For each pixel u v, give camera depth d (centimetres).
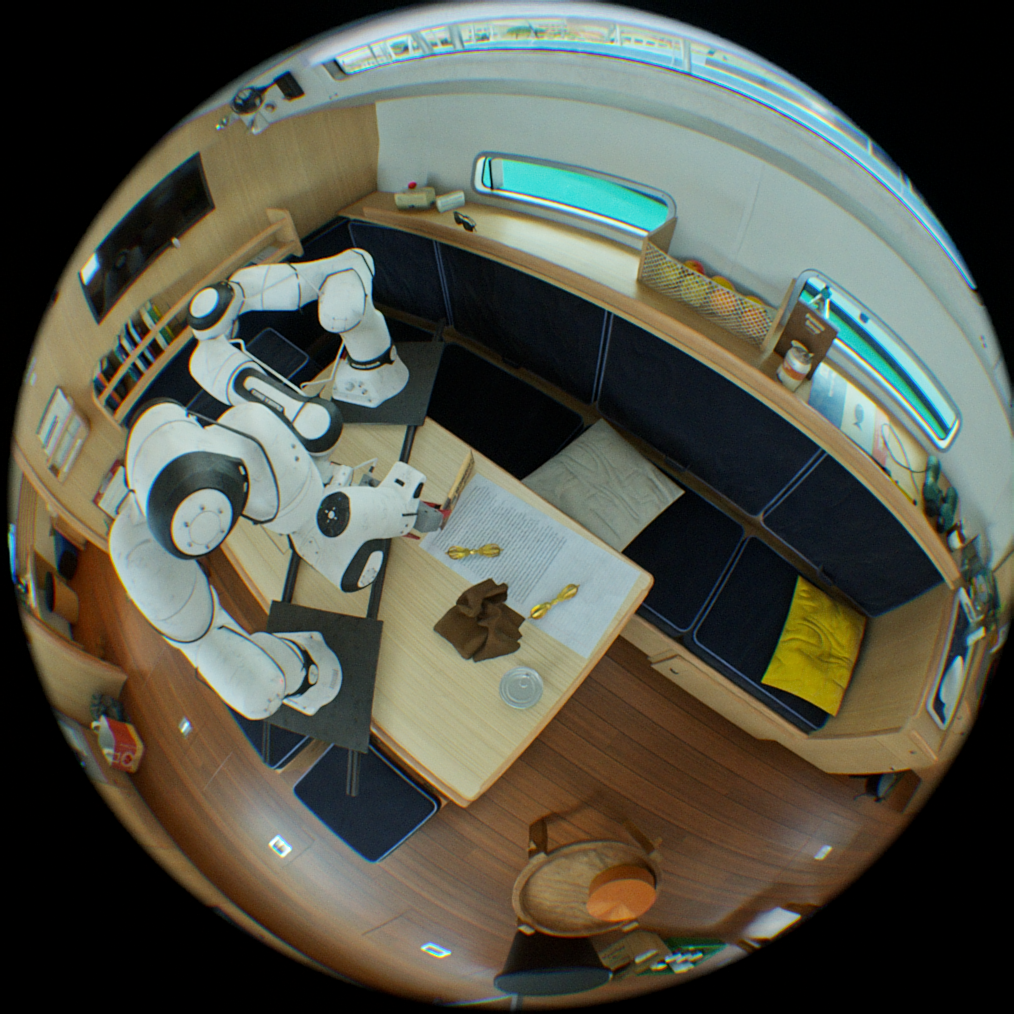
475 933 99.6
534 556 94.7
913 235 22.8
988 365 23.0
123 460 111.6
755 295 97.4
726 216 86.6
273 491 43.1
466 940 96.8
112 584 168.3
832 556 105.4
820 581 127.1
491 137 103.2
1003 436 38.6
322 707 78.9
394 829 92.6
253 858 108.1
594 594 90.6
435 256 130.2
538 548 95.4
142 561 30.3
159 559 32.5
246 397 68.7
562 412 146.7
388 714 81.0
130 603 163.8
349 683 81.3
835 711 93.4
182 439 30.8
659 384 111.6
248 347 128.1
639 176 92.8
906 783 93.2
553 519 98.1
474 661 84.7
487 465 104.6
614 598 90.0
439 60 40.6
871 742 69.3
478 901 109.8
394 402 110.7
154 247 69.6
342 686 81.0
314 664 73.2
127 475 32.3
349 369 104.4
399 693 83.0
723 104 30.4
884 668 83.4
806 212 67.8
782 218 75.1
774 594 116.5
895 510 72.7
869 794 90.1
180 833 101.0
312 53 28.1
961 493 71.1
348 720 77.9
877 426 81.7
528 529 97.3
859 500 84.4
